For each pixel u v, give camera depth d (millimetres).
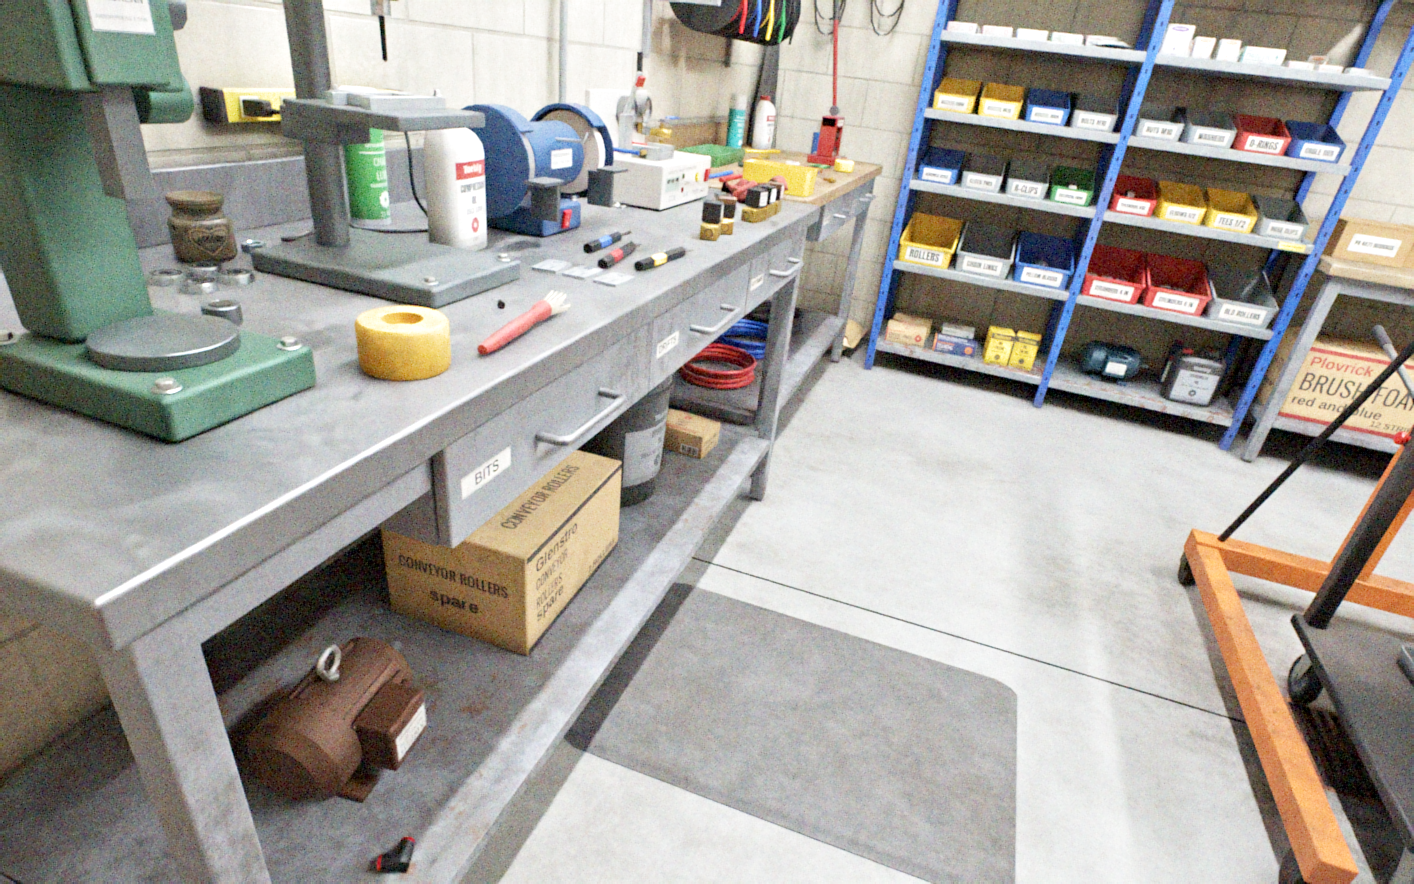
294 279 997
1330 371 2943
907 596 2051
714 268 1323
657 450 1865
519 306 991
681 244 1419
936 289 3780
